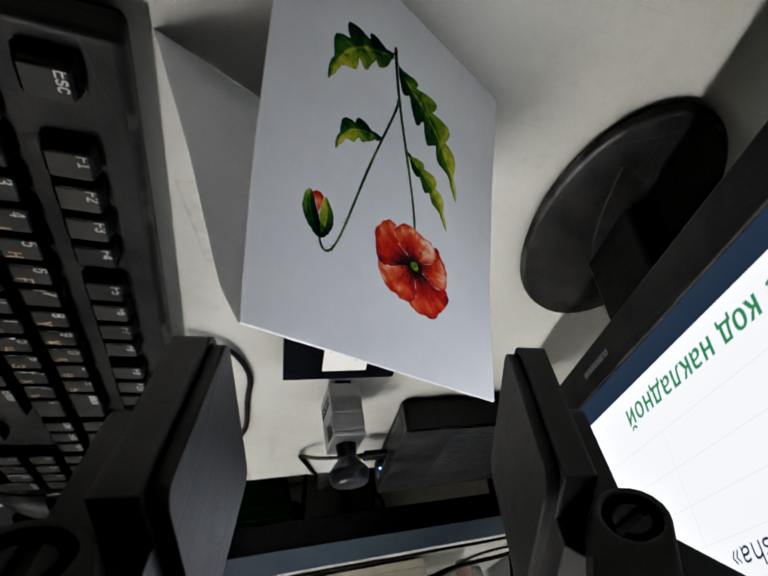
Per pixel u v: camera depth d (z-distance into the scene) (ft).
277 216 0.563
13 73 0.660
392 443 1.953
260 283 0.532
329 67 0.645
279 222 0.563
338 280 0.613
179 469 0.244
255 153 0.553
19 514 1.667
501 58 0.868
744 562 0.837
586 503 0.294
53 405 1.216
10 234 0.824
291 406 1.677
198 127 0.651
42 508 1.649
